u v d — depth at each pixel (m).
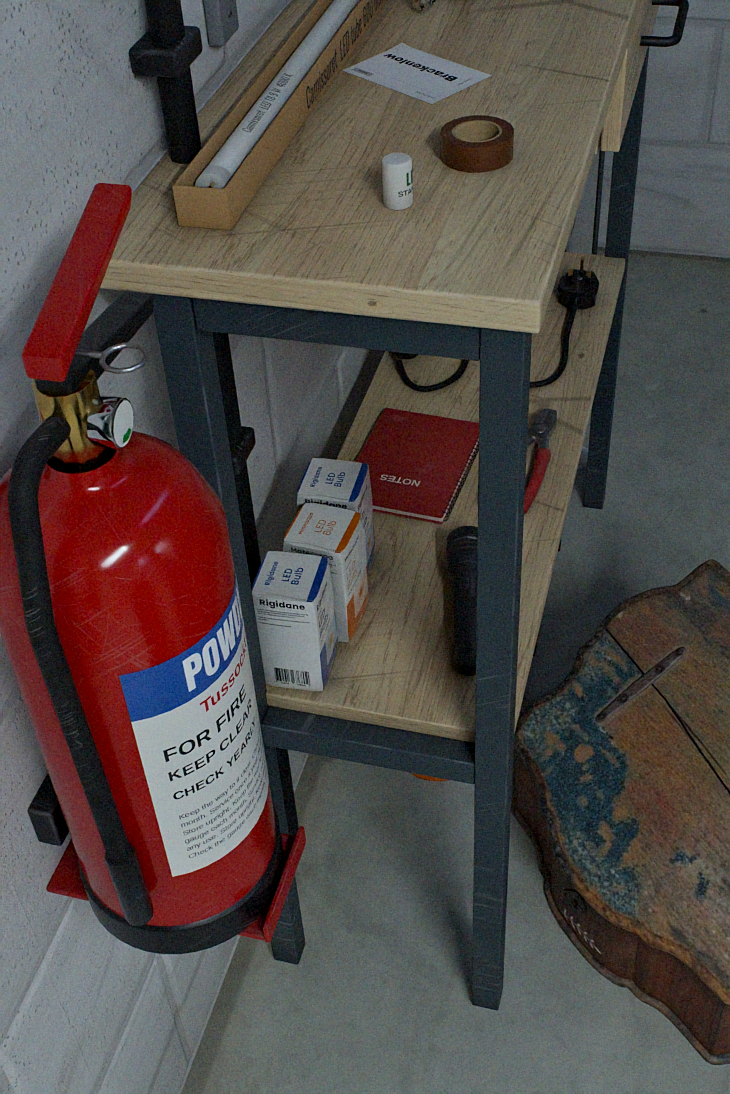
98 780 0.763
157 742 0.772
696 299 2.441
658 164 2.455
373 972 1.459
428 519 1.352
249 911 0.928
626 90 1.195
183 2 0.987
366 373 1.705
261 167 0.929
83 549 0.689
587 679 1.505
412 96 1.033
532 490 1.360
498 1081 1.359
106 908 0.918
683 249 2.558
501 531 0.943
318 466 1.242
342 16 1.100
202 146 0.989
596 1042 1.384
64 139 0.840
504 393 0.860
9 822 0.901
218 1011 1.435
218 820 0.848
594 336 1.587
